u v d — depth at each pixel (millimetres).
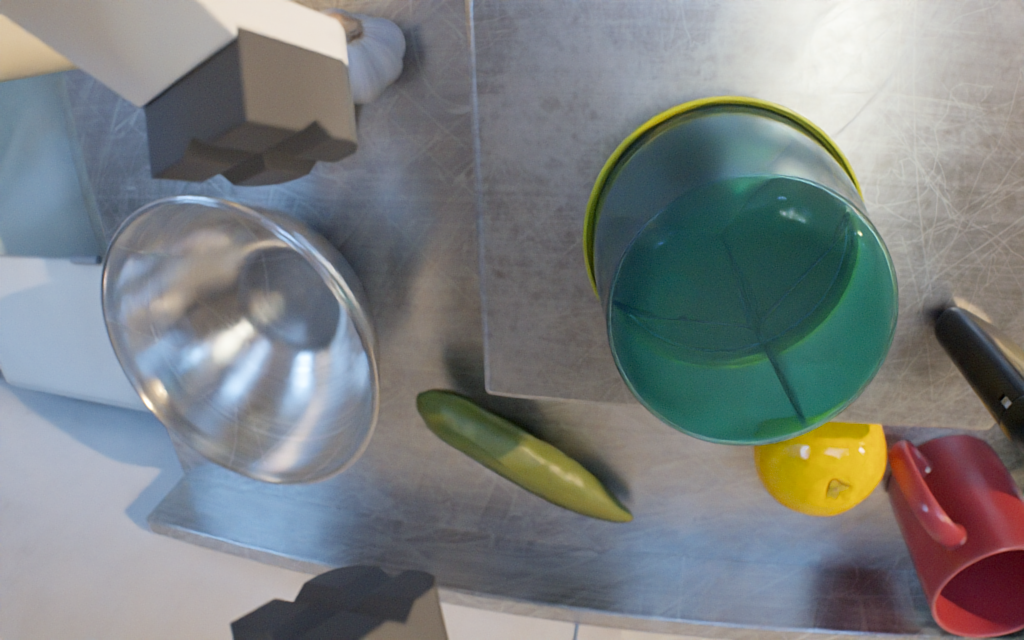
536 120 245
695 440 398
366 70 295
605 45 226
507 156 254
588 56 229
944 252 228
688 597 413
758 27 210
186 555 495
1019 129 200
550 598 421
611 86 232
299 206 386
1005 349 201
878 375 258
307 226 341
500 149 254
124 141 394
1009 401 180
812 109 218
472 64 241
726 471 404
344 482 491
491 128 250
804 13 204
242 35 52
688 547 442
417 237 377
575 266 269
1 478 574
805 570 423
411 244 380
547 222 263
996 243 221
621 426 406
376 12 322
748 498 410
